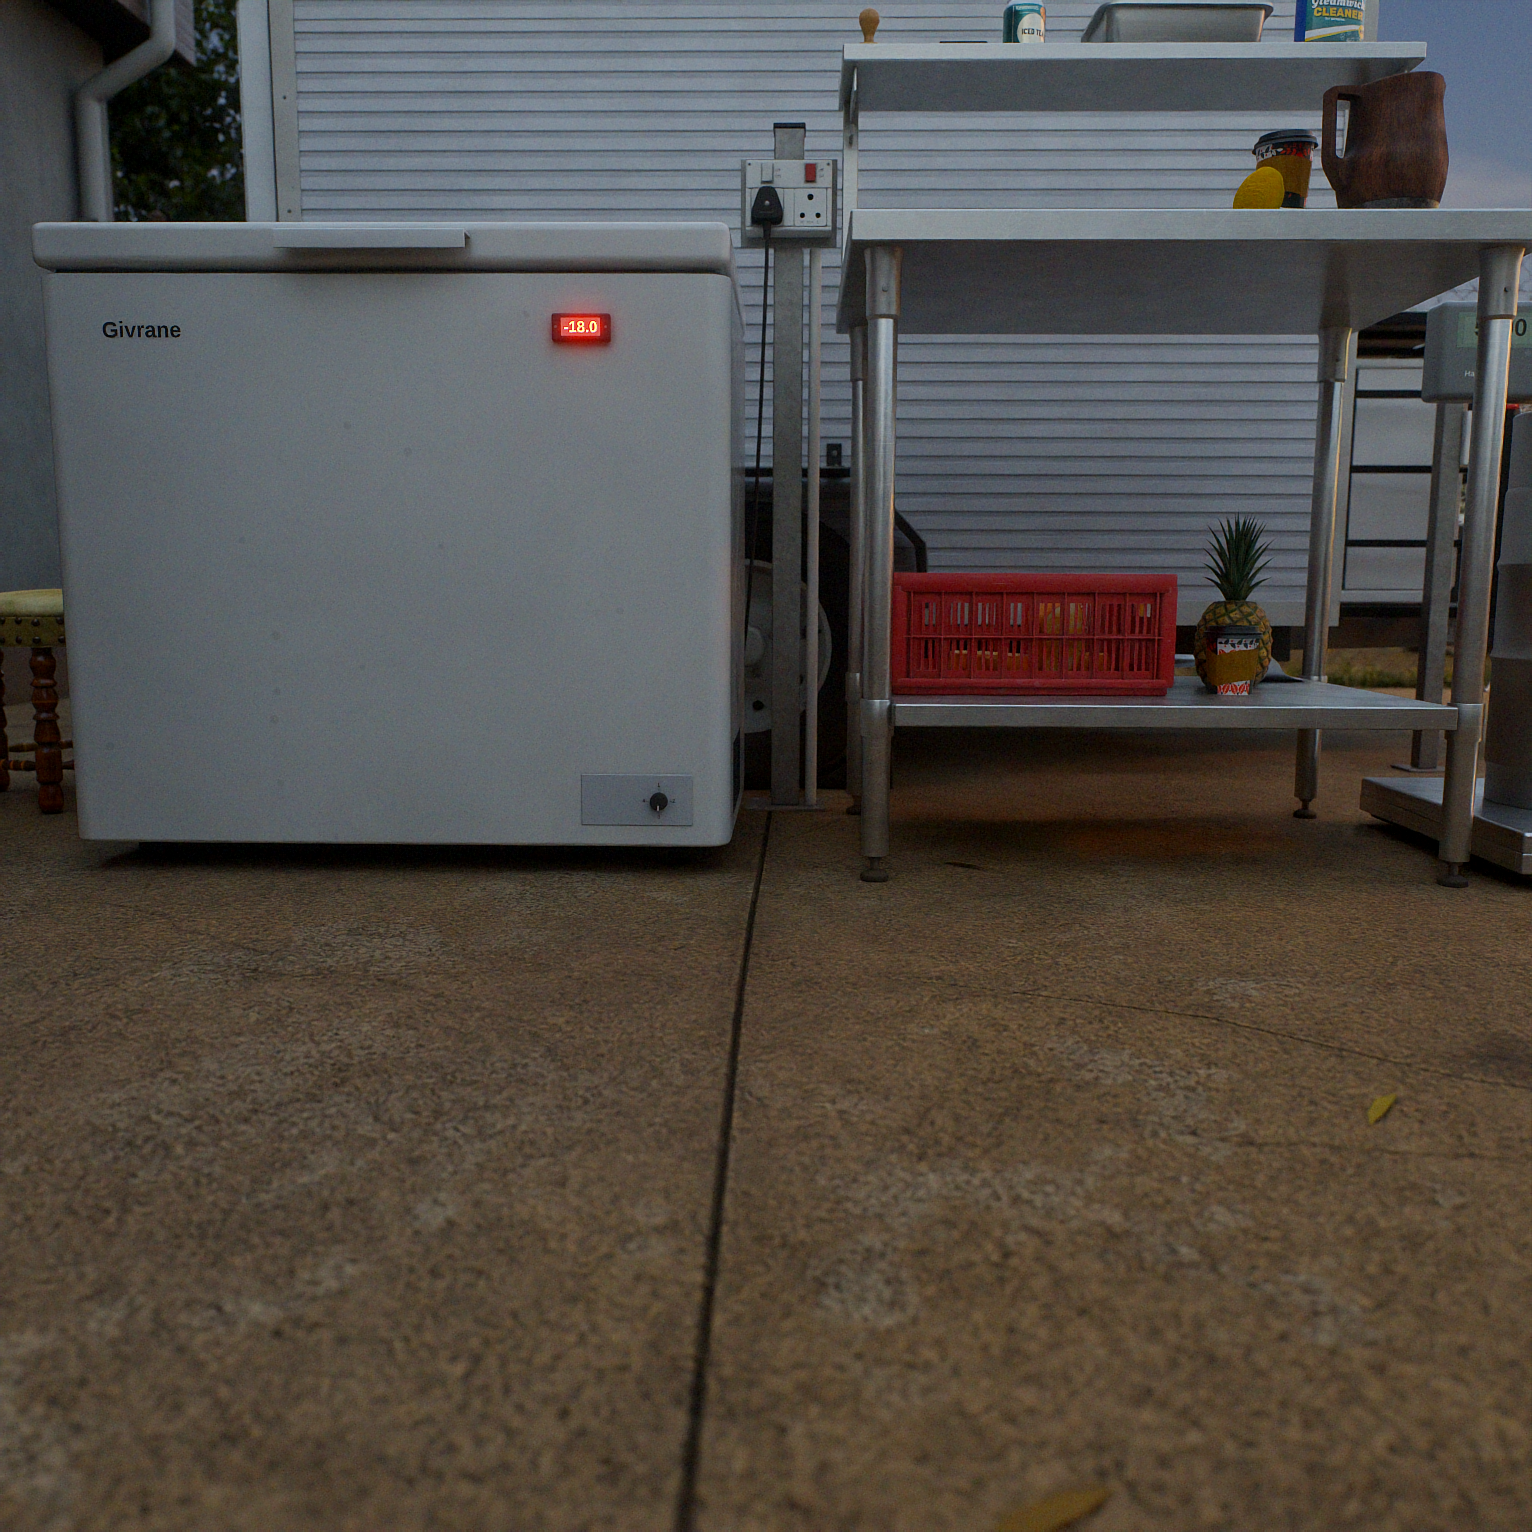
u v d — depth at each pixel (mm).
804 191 2121
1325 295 1883
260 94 2538
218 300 1677
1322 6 1980
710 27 2489
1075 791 2515
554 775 1752
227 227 1662
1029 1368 662
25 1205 830
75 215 4501
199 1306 715
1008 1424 618
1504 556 1893
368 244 1628
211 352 1686
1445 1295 732
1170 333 2172
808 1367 662
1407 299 1906
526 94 2514
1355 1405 634
